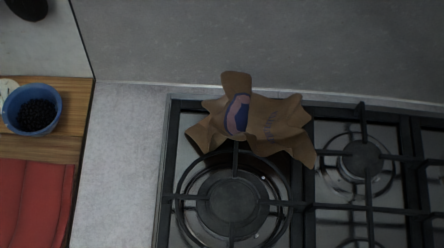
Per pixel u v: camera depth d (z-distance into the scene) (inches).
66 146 29.83
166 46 27.01
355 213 27.19
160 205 27.81
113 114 30.25
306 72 28.24
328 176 27.69
